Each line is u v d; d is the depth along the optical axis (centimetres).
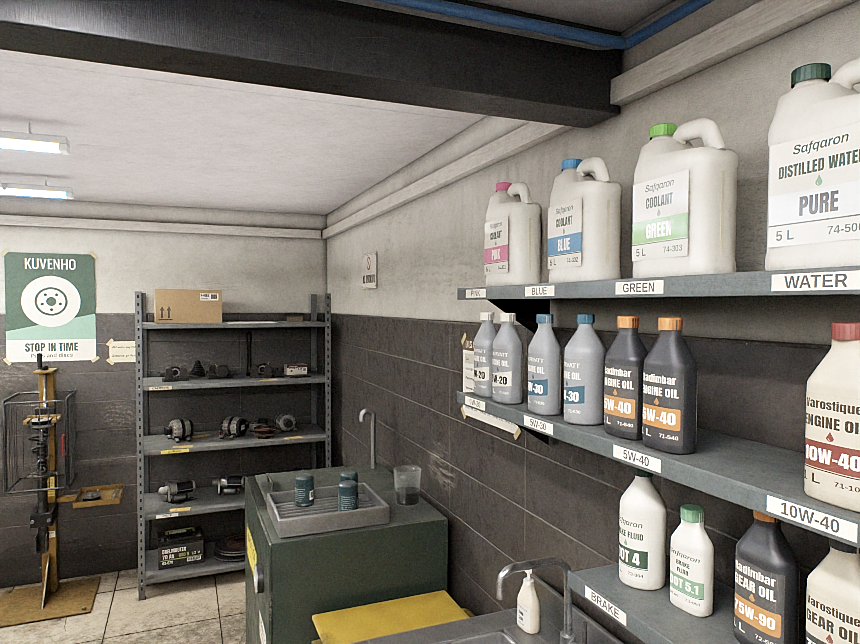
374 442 313.4
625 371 115.9
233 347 440.9
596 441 117.9
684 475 97.3
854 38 99.8
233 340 440.7
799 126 85.4
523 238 159.8
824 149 82.1
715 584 122.0
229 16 116.5
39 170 310.5
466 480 236.5
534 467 190.5
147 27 111.3
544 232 185.2
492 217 169.7
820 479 80.0
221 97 199.5
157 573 386.8
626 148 150.8
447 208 252.6
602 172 132.8
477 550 228.3
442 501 258.8
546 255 184.3
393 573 233.4
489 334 168.7
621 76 146.3
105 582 400.7
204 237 431.8
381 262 337.1
